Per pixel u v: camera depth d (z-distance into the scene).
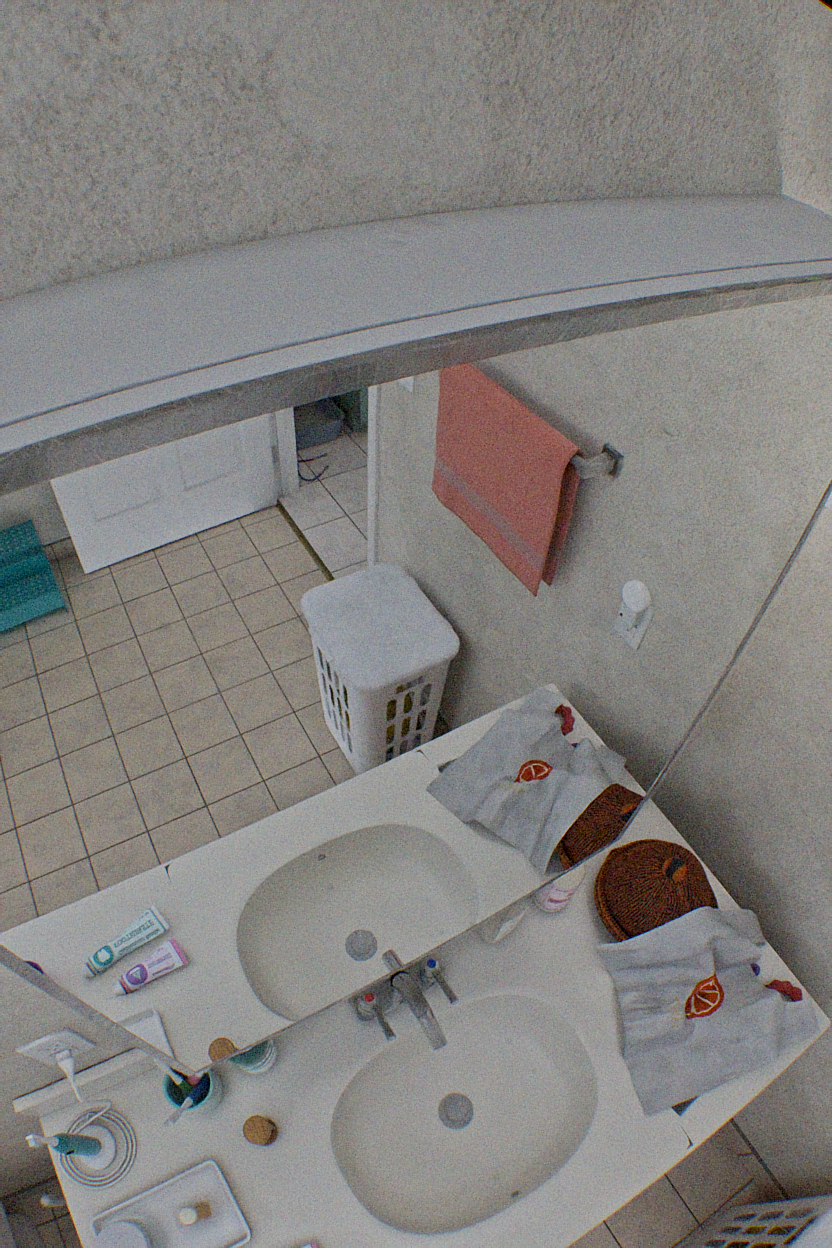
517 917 1.075
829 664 0.915
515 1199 0.893
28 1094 0.870
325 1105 0.966
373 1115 1.068
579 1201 0.871
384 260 0.263
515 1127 1.057
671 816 1.384
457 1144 1.042
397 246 0.275
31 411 0.186
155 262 0.263
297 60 0.233
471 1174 1.005
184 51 0.213
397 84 0.258
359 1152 1.019
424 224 0.297
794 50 0.324
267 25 0.219
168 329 0.219
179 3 0.200
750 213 0.358
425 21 0.242
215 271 0.254
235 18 0.212
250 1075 0.992
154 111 0.224
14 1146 1.060
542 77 0.282
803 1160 1.284
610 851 1.255
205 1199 0.864
